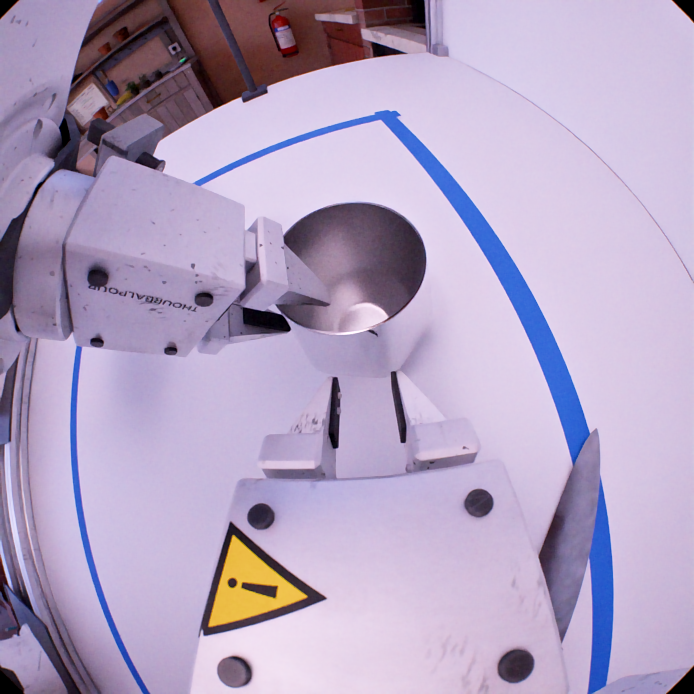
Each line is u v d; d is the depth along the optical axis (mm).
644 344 144
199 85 1184
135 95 1039
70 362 264
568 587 100
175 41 989
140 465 194
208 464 184
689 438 105
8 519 199
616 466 124
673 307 142
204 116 440
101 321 68
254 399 194
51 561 170
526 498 137
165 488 183
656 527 93
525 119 254
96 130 65
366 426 174
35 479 220
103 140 62
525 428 152
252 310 135
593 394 146
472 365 173
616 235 178
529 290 180
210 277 69
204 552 160
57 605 141
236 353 209
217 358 212
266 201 264
